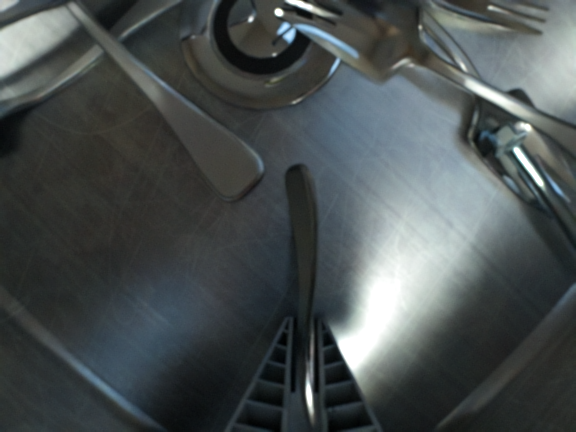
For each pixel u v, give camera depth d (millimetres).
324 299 168
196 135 152
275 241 166
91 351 175
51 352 171
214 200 164
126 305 171
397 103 157
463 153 159
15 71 160
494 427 154
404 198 162
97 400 171
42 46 159
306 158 161
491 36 153
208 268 168
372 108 158
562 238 162
